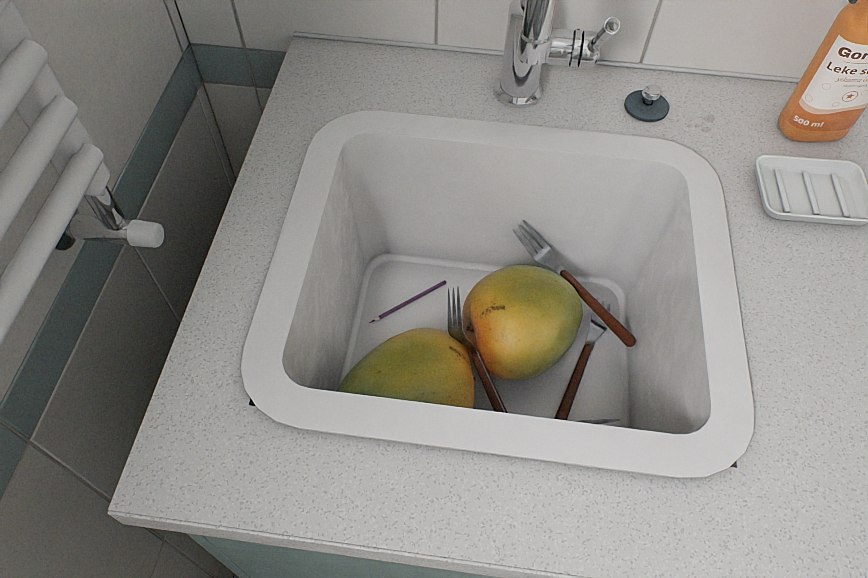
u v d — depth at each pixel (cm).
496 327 72.6
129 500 52.8
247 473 54.1
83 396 73.3
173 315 93.2
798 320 62.6
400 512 52.5
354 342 83.4
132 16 74.4
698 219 68.0
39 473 67.1
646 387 73.8
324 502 52.9
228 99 96.0
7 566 63.8
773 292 64.3
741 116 77.7
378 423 55.6
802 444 55.9
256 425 56.3
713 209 68.8
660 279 74.7
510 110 77.8
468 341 72.9
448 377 68.9
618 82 80.7
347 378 71.4
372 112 76.1
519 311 72.6
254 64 90.1
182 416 56.7
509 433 55.2
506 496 53.3
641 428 73.3
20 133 58.8
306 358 66.2
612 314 86.2
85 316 71.9
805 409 57.7
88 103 68.1
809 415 57.4
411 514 52.4
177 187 89.9
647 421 71.8
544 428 55.5
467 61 82.6
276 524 51.9
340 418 55.8
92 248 71.8
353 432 55.1
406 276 89.1
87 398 74.2
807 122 72.8
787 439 56.2
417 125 75.0
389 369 68.9
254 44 87.3
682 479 54.2
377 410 56.2
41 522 68.4
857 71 66.9
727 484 54.0
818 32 75.8
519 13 69.5
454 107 78.0
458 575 66.6
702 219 68.0
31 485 66.1
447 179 78.5
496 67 82.0
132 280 80.9
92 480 77.1
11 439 62.3
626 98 78.4
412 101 78.5
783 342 61.3
